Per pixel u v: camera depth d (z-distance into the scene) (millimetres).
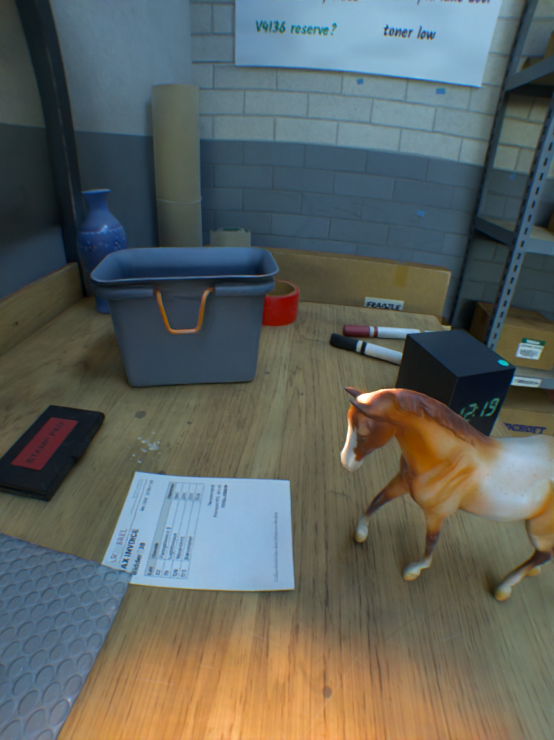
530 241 1012
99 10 649
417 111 1179
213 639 216
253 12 1064
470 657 210
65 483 311
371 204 1360
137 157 895
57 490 304
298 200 1379
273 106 1218
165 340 417
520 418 1372
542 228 1290
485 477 196
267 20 1073
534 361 1276
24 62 495
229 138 1284
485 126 1175
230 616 230
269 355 533
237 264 482
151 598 235
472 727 180
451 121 1181
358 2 1029
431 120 1188
